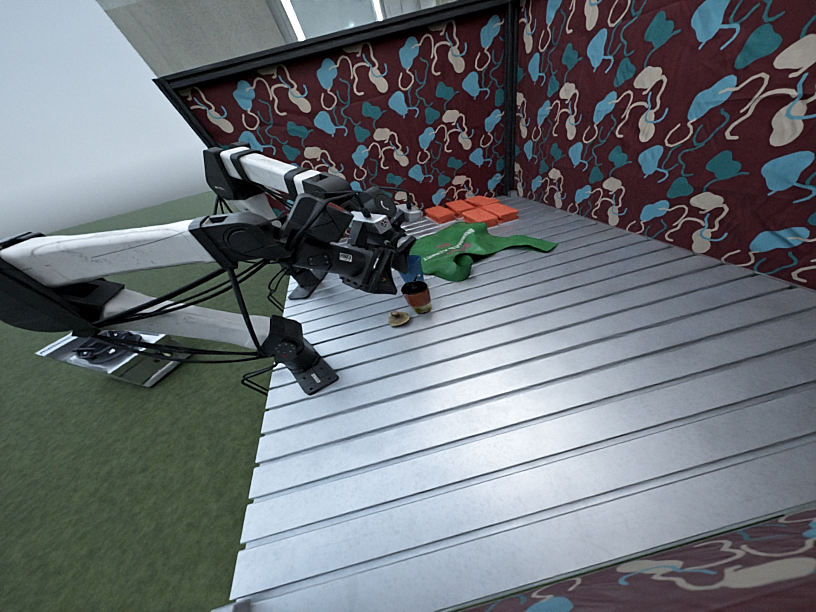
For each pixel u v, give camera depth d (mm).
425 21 700
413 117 877
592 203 791
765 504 269
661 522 274
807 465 285
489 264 741
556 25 650
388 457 383
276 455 421
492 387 437
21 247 267
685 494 287
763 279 498
